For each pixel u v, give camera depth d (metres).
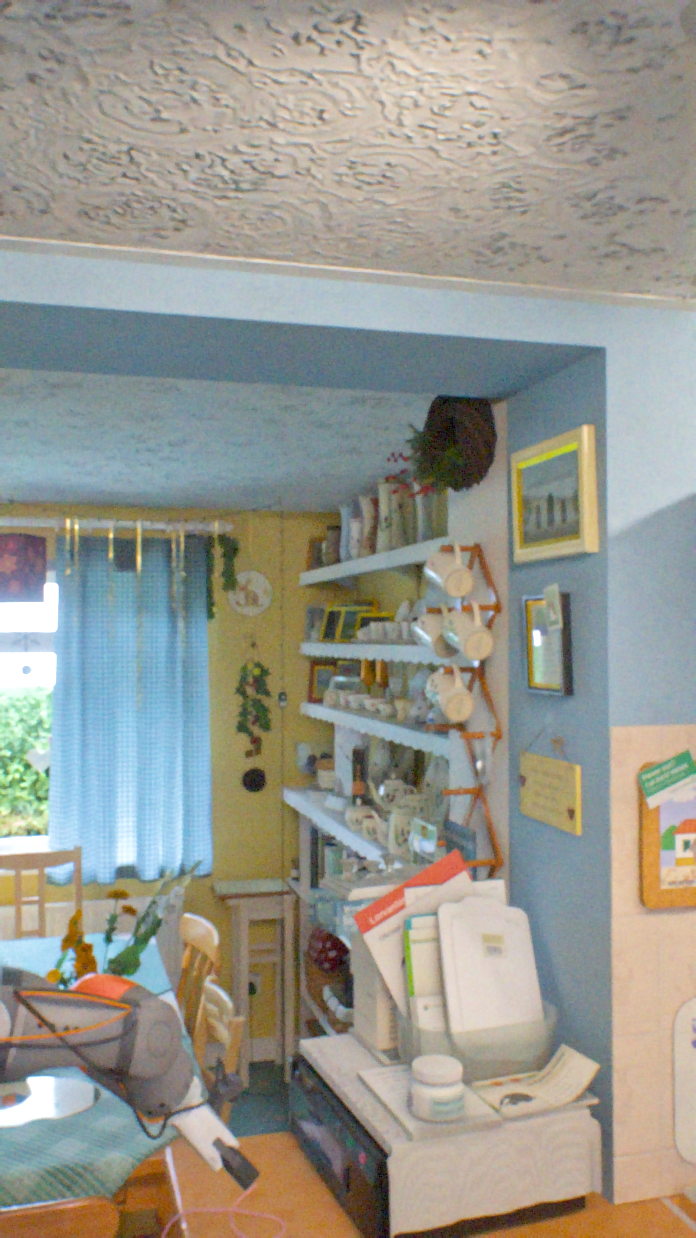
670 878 1.788
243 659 4.707
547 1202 1.723
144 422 2.803
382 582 4.336
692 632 1.840
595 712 1.838
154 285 1.601
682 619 1.835
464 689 2.282
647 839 1.779
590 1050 1.854
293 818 4.757
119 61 1.043
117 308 1.586
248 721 4.674
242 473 3.689
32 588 4.187
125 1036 1.360
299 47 1.019
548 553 1.962
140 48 1.020
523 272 1.653
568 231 1.486
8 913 4.334
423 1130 1.650
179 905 4.525
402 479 3.712
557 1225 1.717
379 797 3.741
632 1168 1.785
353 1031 2.073
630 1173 1.784
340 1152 1.764
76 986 1.455
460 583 2.282
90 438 3.027
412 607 3.976
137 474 3.704
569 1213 1.753
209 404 2.588
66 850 4.207
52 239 1.509
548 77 1.075
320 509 4.748
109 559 4.162
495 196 1.366
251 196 1.364
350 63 1.048
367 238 1.510
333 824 3.855
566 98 1.117
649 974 1.799
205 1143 1.474
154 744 4.465
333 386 2.082
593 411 1.846
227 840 4.677
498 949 1.985
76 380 2.341
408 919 1.962
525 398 2.110
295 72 1.064
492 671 2.277
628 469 1.811
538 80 1.081
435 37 1.003
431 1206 1.639
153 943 3.771
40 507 4.129
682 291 1.747
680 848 1.794
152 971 3.472
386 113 1.148
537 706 2.057
